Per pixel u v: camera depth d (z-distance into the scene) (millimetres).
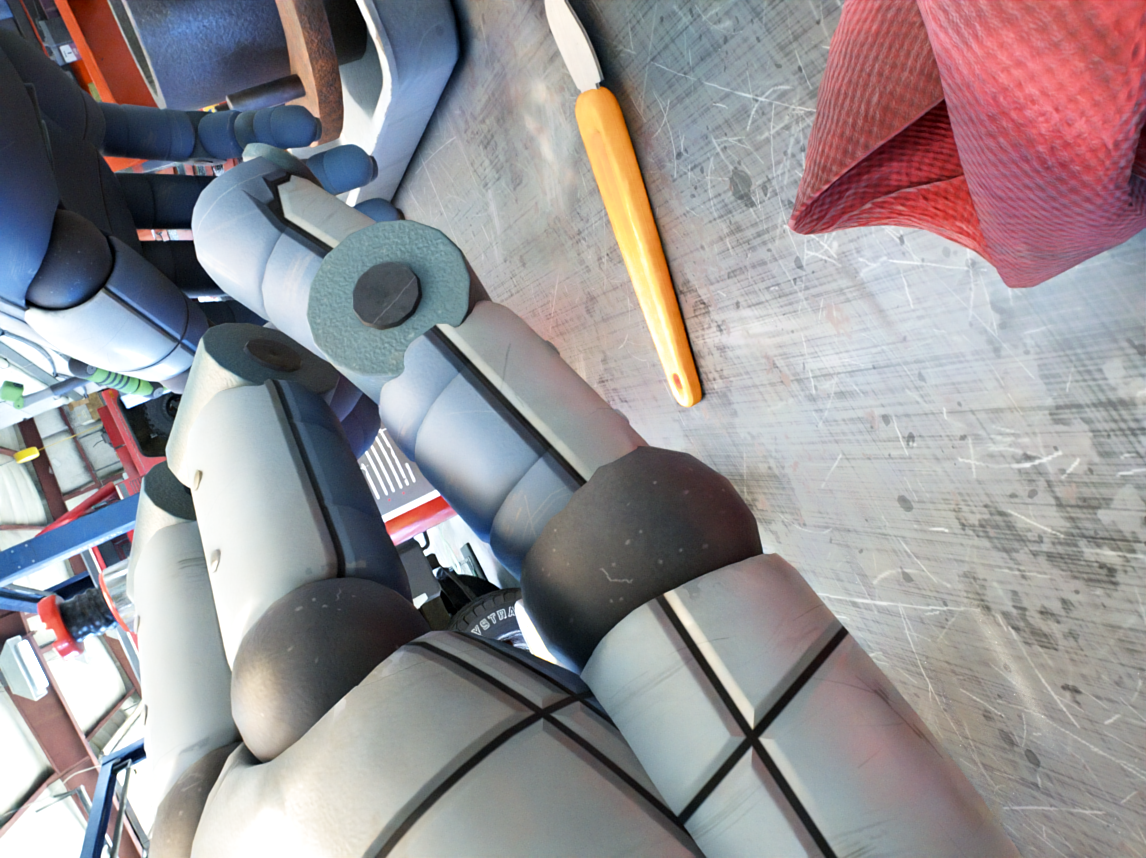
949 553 259
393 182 570
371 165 290
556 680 75
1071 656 233
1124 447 193
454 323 90
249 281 99
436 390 88
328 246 96
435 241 93
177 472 109
